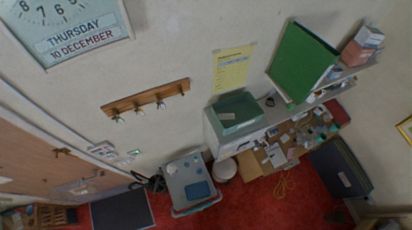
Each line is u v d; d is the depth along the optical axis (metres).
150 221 1.688
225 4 0.442
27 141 0.536
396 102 0.919
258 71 0.824
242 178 1.828
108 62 0.454
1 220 0.972
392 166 1.036
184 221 1.701
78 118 0.585
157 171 1.654
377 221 1.145
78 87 0.473
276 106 1.069
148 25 0.413
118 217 1.692
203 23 0.476
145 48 0.473
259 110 0.844
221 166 1.655
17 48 0.277
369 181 1.276
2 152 0.500
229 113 0.896
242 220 1.695
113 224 1.642
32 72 0.347
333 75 0.791
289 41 0.599
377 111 1.111
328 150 1.664
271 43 0.671
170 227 1.661
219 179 1.686
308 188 1.847
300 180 1.913
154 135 0.967
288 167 1.990
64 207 1.461
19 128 0.464
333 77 0.811
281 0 0.486
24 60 0.310
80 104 0.534
